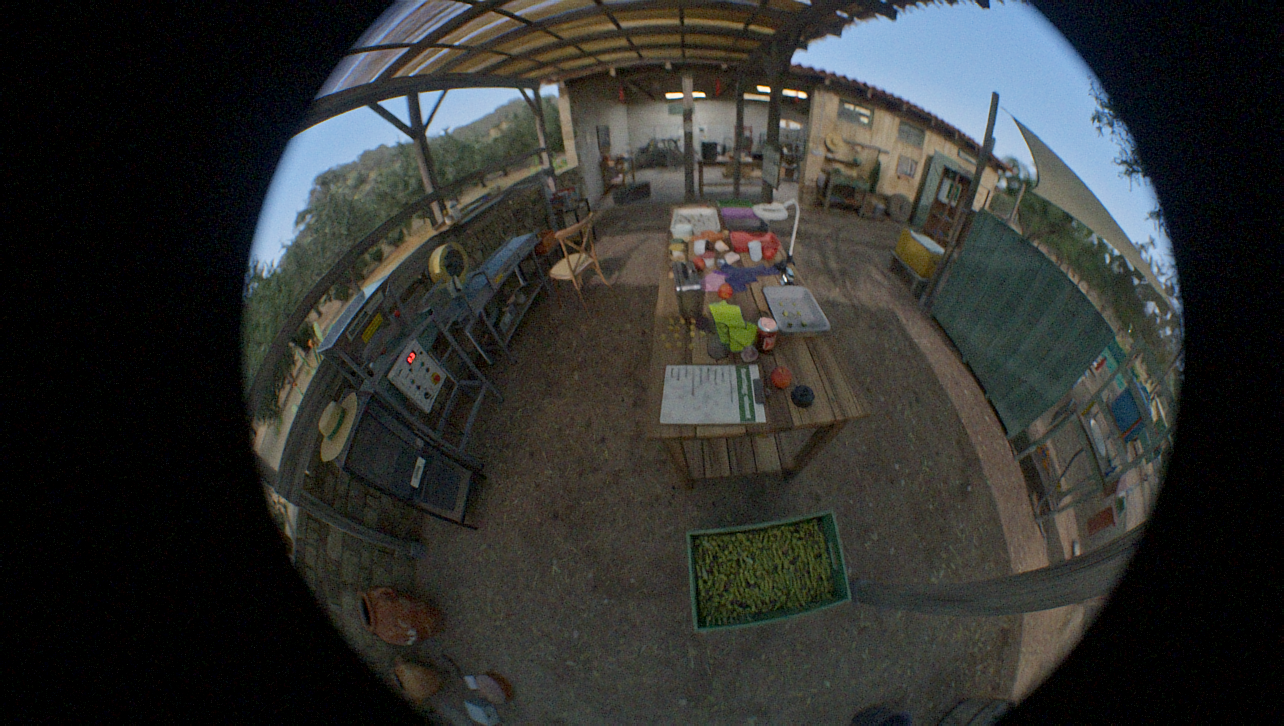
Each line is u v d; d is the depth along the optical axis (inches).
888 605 22.05
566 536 43.40
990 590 8.21
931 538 39.37
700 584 26.21
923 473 51.65
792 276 45.02
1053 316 34.38
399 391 29.13
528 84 65.92
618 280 108.88
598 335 85.73
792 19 29.00
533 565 37.04
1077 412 23.70
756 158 180.52
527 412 64.27
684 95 128.24
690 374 32.84
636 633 30.35
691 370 33.27
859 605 32.45
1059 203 50.08
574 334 86.11
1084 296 21.03
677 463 37.95
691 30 45.08
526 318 92.64
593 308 95.88
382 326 24.75
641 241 136.31
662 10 32.78
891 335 87.60
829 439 37.05
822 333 38.42
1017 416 48.91
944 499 45.47
